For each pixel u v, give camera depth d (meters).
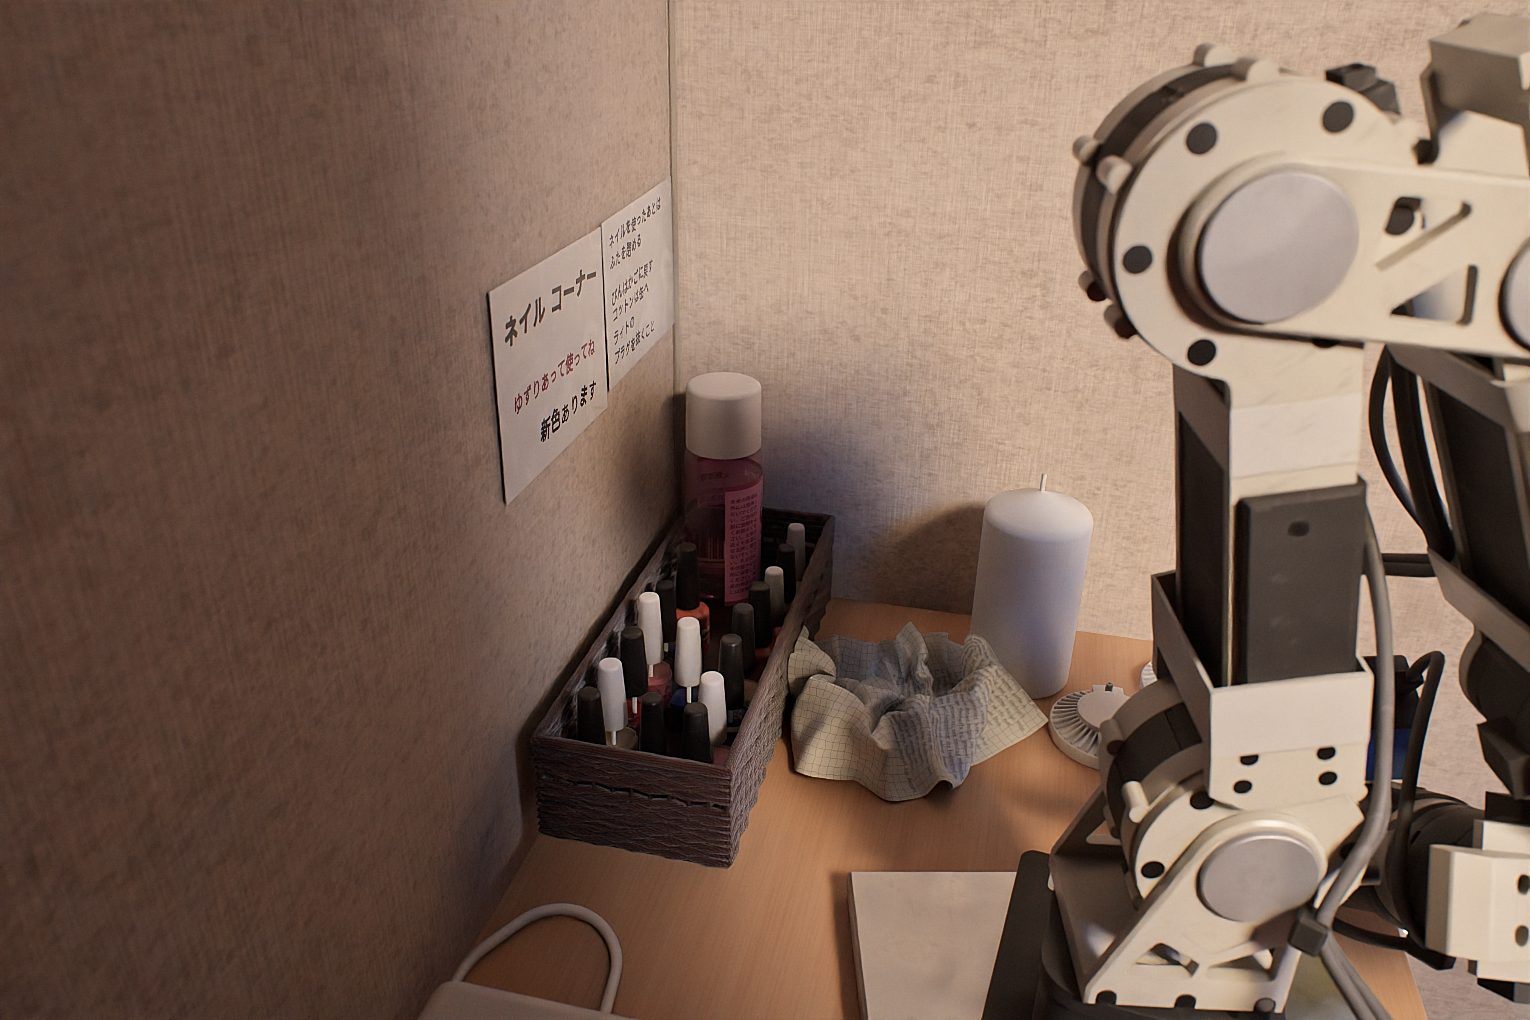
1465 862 0.415
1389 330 0.325
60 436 0.316
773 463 0.880
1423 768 0.862
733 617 0.715
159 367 0.349
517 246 0.581
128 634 0.350
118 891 0.359
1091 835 0.508
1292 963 0.434
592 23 0.639
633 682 0.702
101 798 0.348
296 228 0.406
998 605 0.761
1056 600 0.749
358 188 0.440
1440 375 0.373
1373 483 0.780
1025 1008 0.526
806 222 0.794
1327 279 0.317
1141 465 0.813
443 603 0.549
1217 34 0.688
